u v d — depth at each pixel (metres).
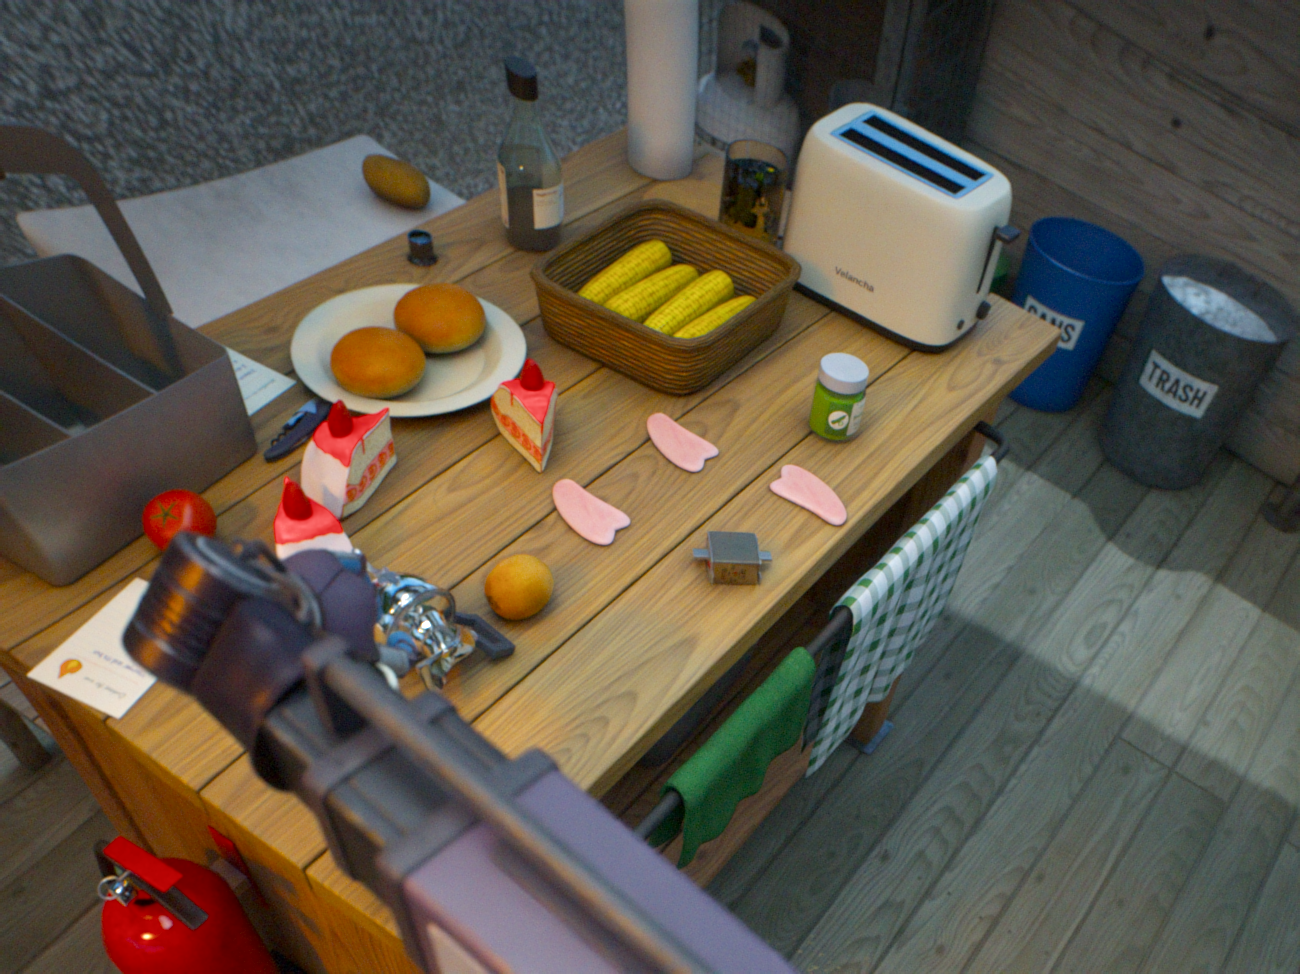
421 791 0.464
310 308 1.132
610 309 1.097
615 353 1.142
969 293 1.250
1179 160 2.392
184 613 0.498
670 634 1.003
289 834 0.830
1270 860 2.177
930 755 2.128
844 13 2.540
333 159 1.564
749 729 1.066
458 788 0.430
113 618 0.888
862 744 2.101
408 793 0.463
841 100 2.514
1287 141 2.278
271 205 1.483
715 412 1.168
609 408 1.138
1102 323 2.514
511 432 1.067
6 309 0.902
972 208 1.145
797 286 1.306
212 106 2.656
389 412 1.045
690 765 1.023
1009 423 2.701
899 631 1.366
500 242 1.257
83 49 2.598
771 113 2.566
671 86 1.302
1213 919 2.075
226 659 0.487
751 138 2.484
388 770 0.466
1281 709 2.398
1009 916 1.984
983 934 1.953
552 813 0.463
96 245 1.360
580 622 0.988
